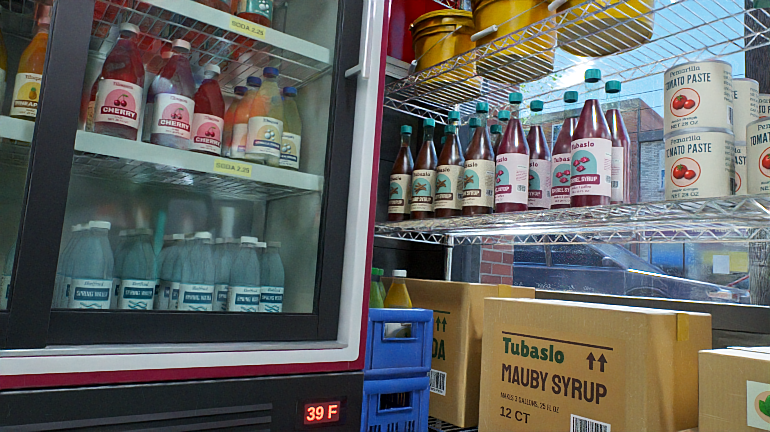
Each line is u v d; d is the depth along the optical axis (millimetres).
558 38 1186
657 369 913
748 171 809
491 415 1118
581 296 1471
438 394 1283
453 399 1243
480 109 1306
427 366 1206
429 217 1412
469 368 1234
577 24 1118
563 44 1196
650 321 907
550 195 1239
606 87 1126
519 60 1296
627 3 1080
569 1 1140
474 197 1258
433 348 1317
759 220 948
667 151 905
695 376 1006
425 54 1520
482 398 1144
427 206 1413
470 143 1304
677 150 881
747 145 817
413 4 1990
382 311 1142
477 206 1254
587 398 959
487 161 1268
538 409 1034
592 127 1031
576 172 1036
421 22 1540
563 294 1506
